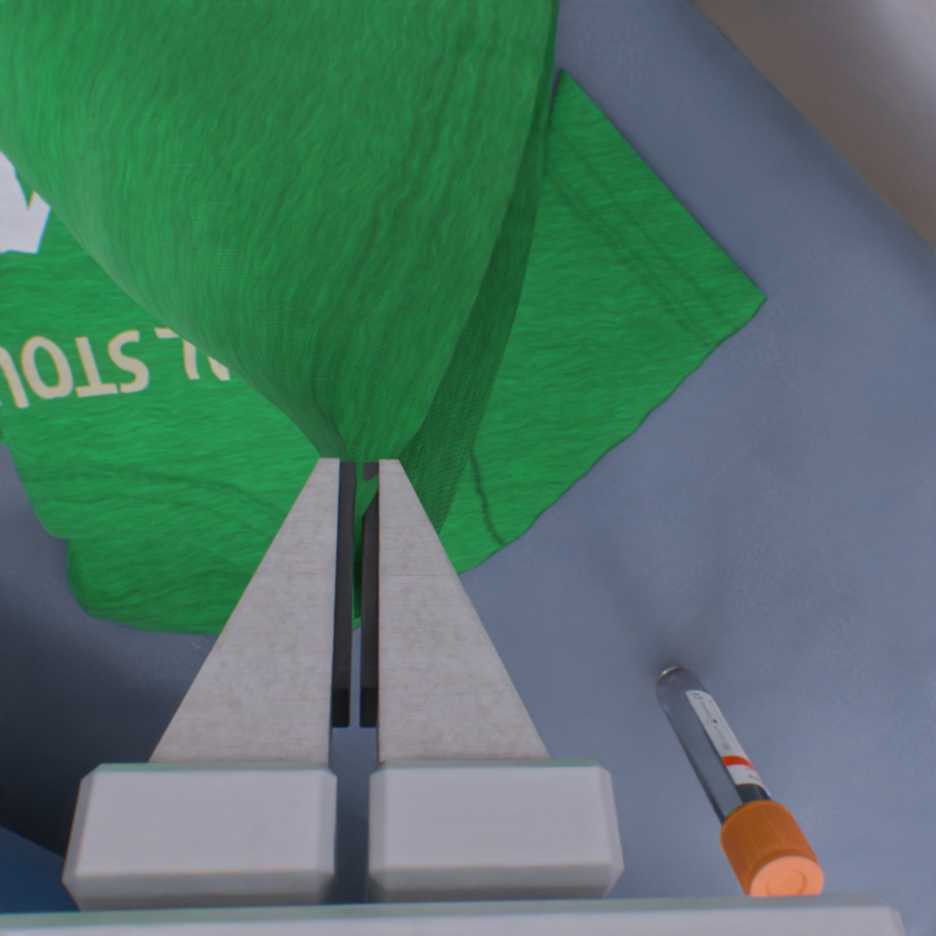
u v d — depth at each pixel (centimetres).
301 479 24.9
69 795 28.0
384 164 16.2
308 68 17.5
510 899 9.4
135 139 17.1
